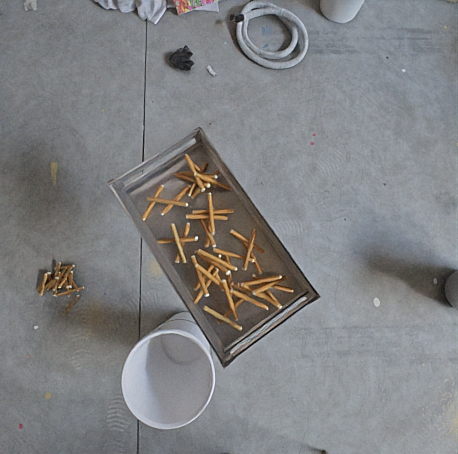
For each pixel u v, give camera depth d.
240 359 0.823
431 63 1.018
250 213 0.484
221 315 0.438
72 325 0.830
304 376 0.817
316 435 0.790
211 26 1.027
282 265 0.471
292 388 0.811
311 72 1.000
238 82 0.987
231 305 0.436
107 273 0.860
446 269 0.882
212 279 0.437
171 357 0.817
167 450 0.775
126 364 0.572
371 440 0.790
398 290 0.868
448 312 0.858
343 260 0.881
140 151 0.933
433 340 0.842
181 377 0.739
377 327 0.846
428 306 0.860
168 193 0.489
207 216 0.462
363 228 0.901
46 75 0.978
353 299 0.860
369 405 0.806
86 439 0.776
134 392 0.590
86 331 0.828
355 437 0.790
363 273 0.875
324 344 0.835
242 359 0.823
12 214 0.886
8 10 1.024
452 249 0.894
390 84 0.998
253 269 0.469
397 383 0.819
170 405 0.617
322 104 0.978
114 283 0.855
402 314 0.855
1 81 0.970
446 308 0.860
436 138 0.964
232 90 0.981
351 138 0.957
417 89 0.997
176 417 0.574
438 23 1.051
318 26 1.036
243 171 0.927
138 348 0.602
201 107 0.966
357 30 1.037
